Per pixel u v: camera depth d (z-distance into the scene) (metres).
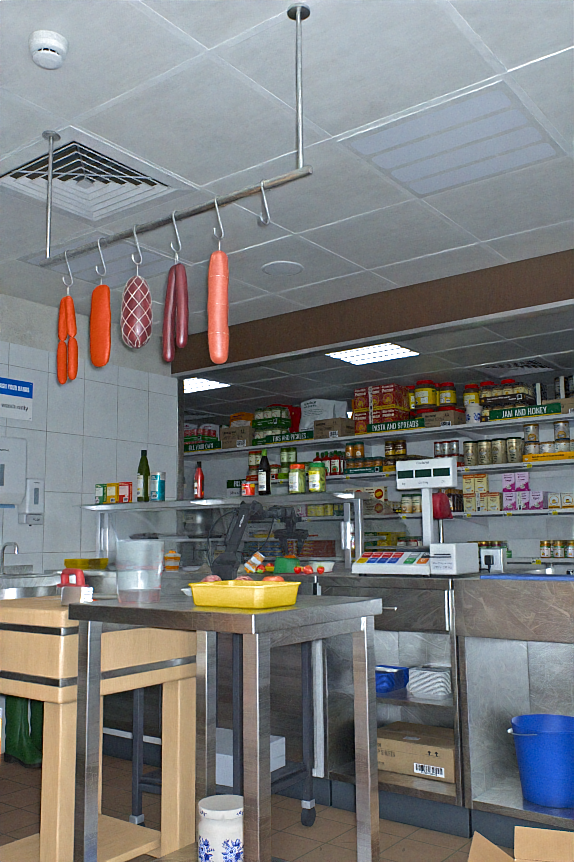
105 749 3.937
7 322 4.245
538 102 2.438
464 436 6.083
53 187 2.984
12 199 3.083
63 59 2.129
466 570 2.928
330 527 6.804
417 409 6.599
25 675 1.984
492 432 5.870
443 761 2.955
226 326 2.034
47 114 2.470
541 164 2.840
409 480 3.349
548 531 5.679
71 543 4.437
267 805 1.569
